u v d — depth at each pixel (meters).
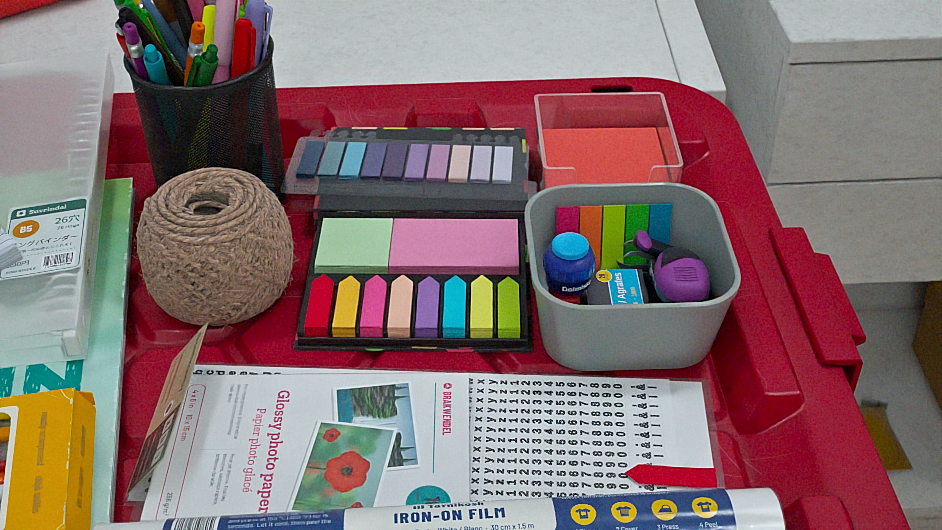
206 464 0.566
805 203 1.024
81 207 0.670
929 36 0.921
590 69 0.873
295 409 0.594
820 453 0.563
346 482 0.557
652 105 0.786
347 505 0.547
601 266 0.679
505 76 0.866
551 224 0.670
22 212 0.670
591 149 0.739
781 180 1.006
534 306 0.663
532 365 0.628
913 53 0.929
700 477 0.564
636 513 0.503
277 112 0.706
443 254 0.676
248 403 0.597
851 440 0.569
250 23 0.649
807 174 1.004
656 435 0.587
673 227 0.675
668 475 0.565
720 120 0.786
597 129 0.756
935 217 1.043
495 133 0.774
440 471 0.562
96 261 0.677
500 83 0.824
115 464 0.571
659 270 0.622
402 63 0.881
